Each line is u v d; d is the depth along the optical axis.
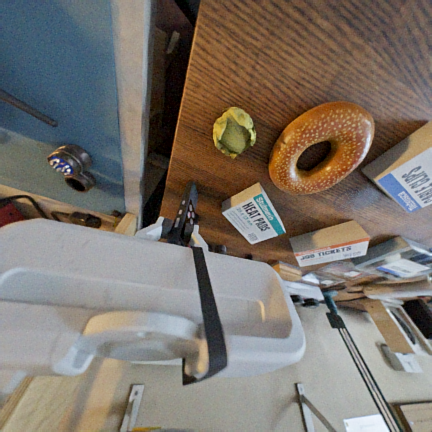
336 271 0.425
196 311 0.084
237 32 0.116
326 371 0.512
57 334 0.057
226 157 0.192
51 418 0.200
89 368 0.307
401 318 0.575
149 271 0.091
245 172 0.207
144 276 0.088
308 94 0.142
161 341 0.068
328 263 0.397
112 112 0.159
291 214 0.265
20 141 0.188
